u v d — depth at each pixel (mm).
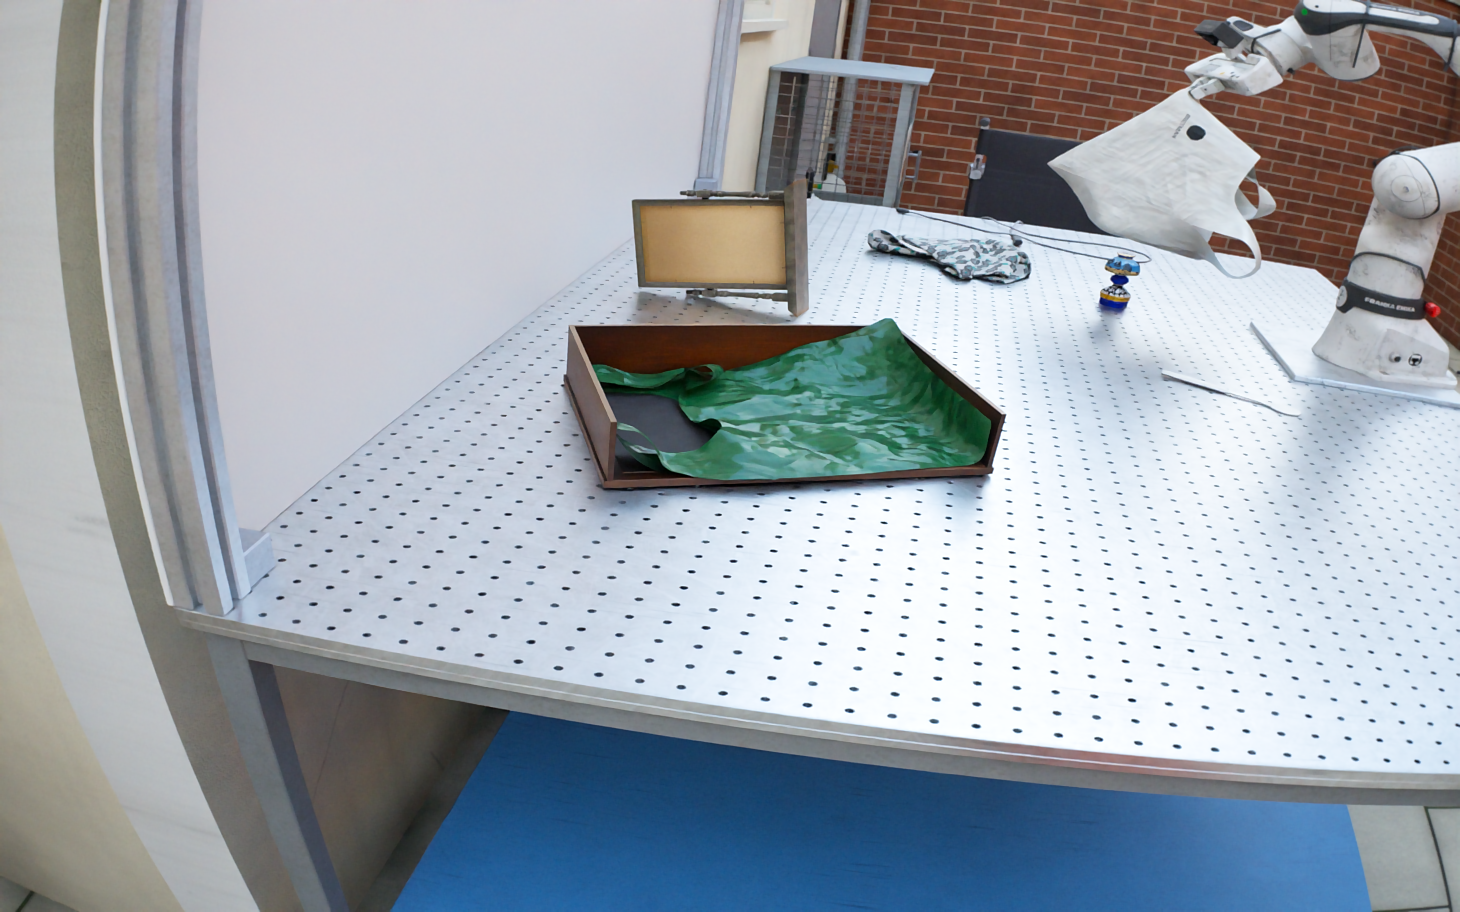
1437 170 1223
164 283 580
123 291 586
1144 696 719
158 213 555
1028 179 3406
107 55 504
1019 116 5097
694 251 1462
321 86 753
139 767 928
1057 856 1282
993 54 4944
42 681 885
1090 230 3451
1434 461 1171
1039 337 1456
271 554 778
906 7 4881
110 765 940
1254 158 1479
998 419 1001
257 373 780
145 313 602
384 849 1422
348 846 1294
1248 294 1826
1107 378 1328
